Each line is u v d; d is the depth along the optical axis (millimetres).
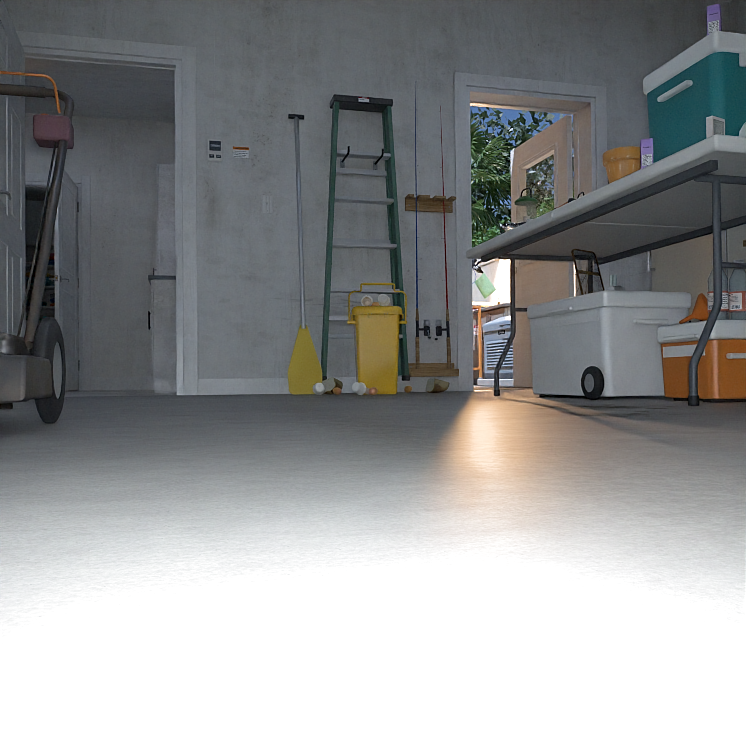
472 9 4987
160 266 6919
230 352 4574
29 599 301
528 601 292
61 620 274
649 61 5315
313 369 4415
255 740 181
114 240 7394
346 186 4763
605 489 579
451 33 4949
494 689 210
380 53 4827
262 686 213
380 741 180
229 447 975
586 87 5172
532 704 200
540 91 5086
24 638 255
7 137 3808
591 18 5205
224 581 325
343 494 568
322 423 1484
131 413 2031
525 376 6080
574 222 2777
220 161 4554
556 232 2931
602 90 5202
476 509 497
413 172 4874
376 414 1836
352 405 2477
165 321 5707
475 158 19076
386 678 218
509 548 383
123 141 7424
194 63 4523
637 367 2834
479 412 1885
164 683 216
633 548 380
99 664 231
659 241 3275
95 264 7348
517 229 3144
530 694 206
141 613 281
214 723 190
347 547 389
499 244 3346
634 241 3294
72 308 7031
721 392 2364
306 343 4432
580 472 684
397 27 4857
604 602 289
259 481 646
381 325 4184
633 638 249
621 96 5257
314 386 4164
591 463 753
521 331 6140
